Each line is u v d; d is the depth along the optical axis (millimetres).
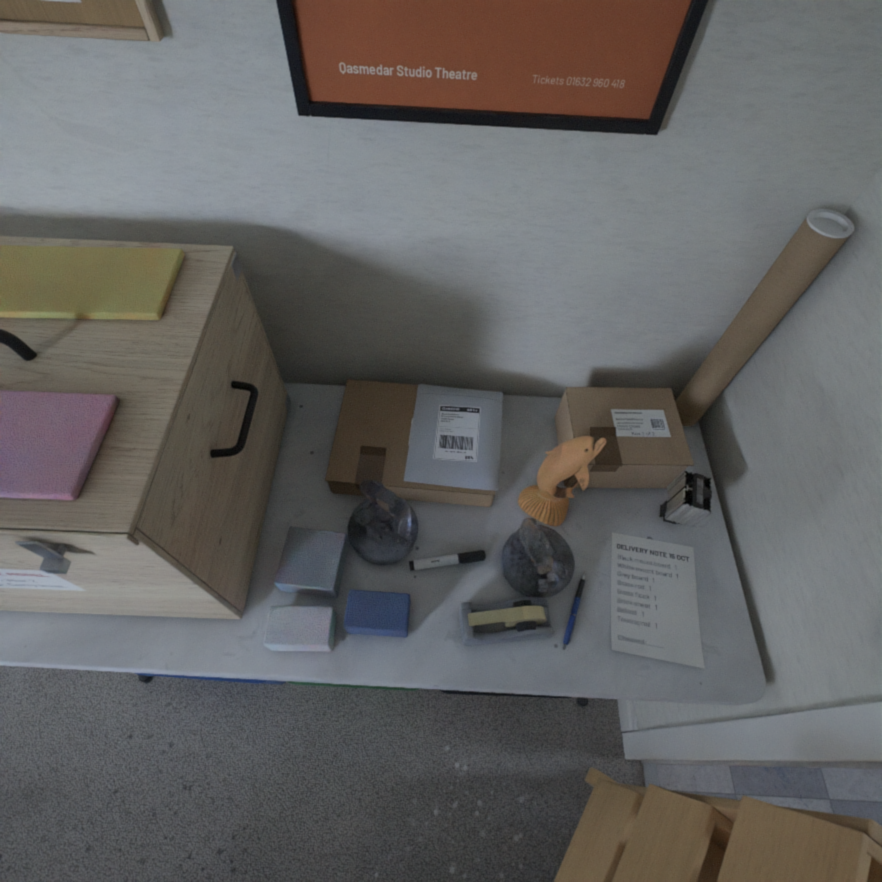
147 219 805
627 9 545
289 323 987
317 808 1323
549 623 841
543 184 726
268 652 827
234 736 1401
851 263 725
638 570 914
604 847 1083
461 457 937
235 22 581
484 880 1258
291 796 1335
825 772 1396
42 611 838
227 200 771
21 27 579
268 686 1468
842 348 733
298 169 724
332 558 859
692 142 668
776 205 737
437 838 1298
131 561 600
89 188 765
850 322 721
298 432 1045
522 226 785
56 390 608
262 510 927
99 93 652
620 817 1100
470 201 754
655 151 680
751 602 909
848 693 690
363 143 689
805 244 713
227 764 1367
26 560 608
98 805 1314
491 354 1035
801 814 604
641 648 840
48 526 520
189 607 785
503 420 1075
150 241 840
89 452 553
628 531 953
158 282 690
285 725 1418
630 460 913
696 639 854
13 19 579
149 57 615
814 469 774
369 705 1450
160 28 584
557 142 676
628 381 1087
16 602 790
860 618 677
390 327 983
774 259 814
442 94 623
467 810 1330
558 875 1146
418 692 1471
